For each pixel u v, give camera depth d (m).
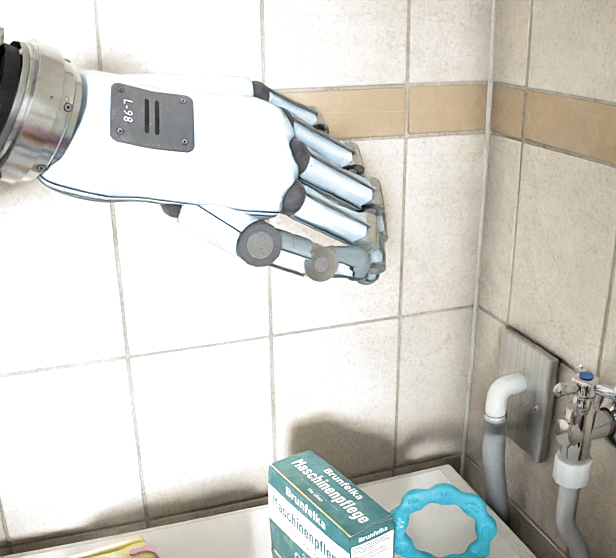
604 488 0.689
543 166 0.721
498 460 0.795
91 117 0.336
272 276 0.779
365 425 0.882
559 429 0.644
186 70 0.681
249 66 0.699
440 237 0.830
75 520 0.797
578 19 0.642
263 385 0.819
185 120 0.355
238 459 0.840
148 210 0.713
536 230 0.747
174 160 0.347
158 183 0.347
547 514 0.785
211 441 0.820
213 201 0.358
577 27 0.645
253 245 0.375
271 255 0.379
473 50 0.769
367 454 0.898
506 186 0.787
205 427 0.812
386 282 0.827
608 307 0.659
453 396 0.912
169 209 0.365
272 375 0.819
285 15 0.694
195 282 0.753
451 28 0.753
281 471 0.665
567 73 0.668
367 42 0.729
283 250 0.383
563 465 0.647
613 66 0.610
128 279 0.729
